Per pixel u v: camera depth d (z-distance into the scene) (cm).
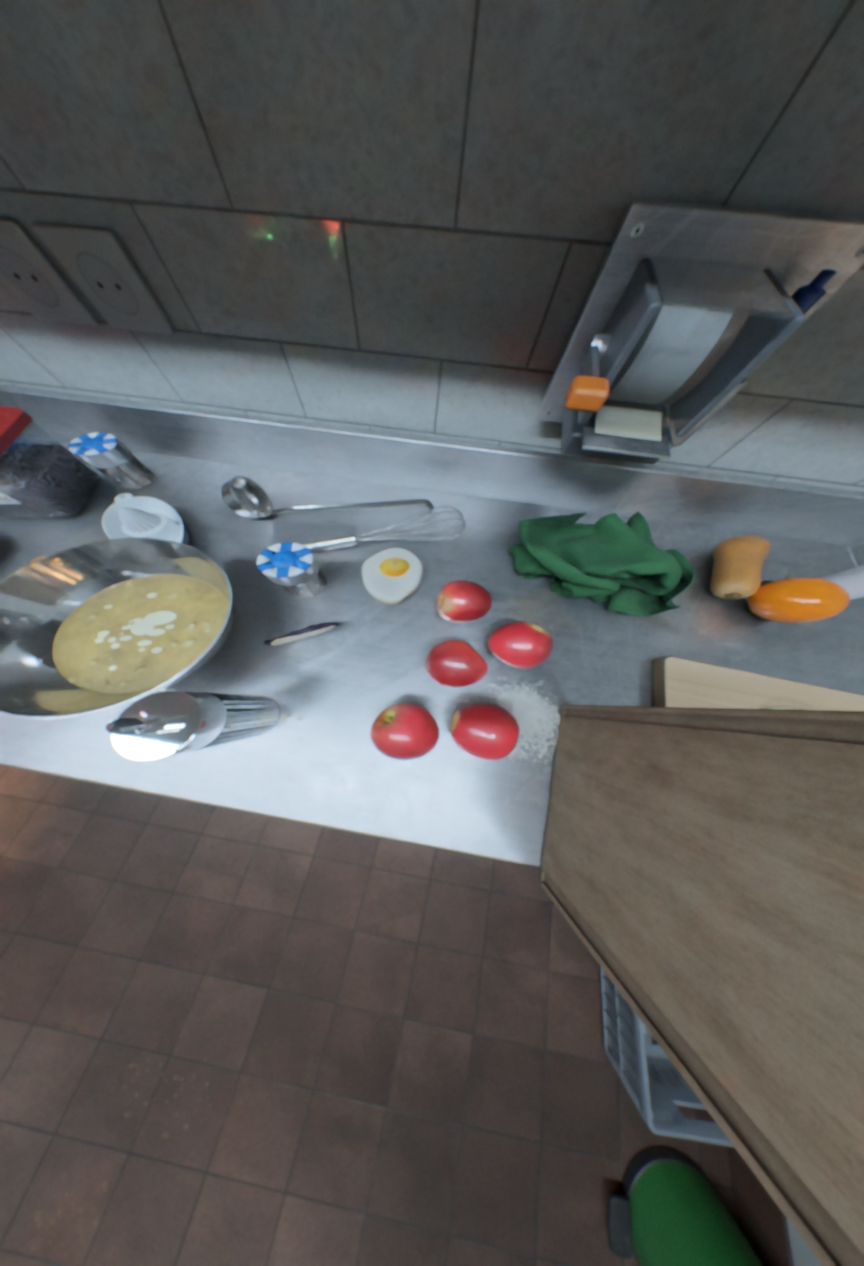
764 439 36.9
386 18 17.5
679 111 18.7
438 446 42.9
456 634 39.8
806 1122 10.0
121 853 96.4
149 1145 71.8
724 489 42.1
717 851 15.2
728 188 21.0
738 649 39.8
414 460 46.1
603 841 22.5
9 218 28.6
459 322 30.6
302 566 34.9
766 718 15.3
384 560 41.8
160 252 29.2
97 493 49.6
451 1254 66.4
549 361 32.6
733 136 19.2
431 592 42.6
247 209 25.6
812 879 11.8
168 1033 79.7
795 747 13.7
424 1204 69.1
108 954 86.1
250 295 31.3
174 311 33.9
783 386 31.4
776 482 40.7
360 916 91.1
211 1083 76.2
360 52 18.6
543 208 23.1
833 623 42.0
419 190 23.2
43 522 46.6
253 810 30.4
